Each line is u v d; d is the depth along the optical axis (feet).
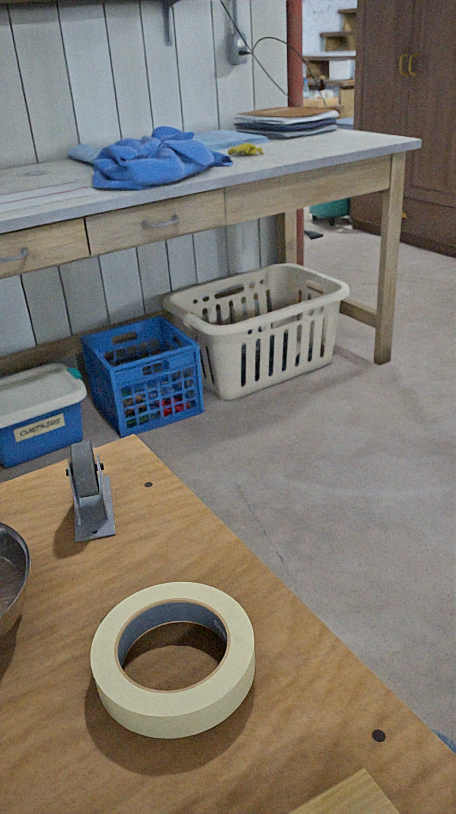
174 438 7.418
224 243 9.321
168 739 1.325
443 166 11.591
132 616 1.513
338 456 6.908
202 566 1.749
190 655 1.502
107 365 7.076
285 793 1.215
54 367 7.609
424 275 11.447
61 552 1.831
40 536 1.896
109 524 1.913
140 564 1.770
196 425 7.628
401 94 11.839
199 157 6.045
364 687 1.400
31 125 7.276
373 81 12.297
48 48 7.038
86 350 7.873
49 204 5.538
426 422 7.364
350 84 18.531
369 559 5.573
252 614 1.595
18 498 2.060
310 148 7.102
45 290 8.170
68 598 1.679
